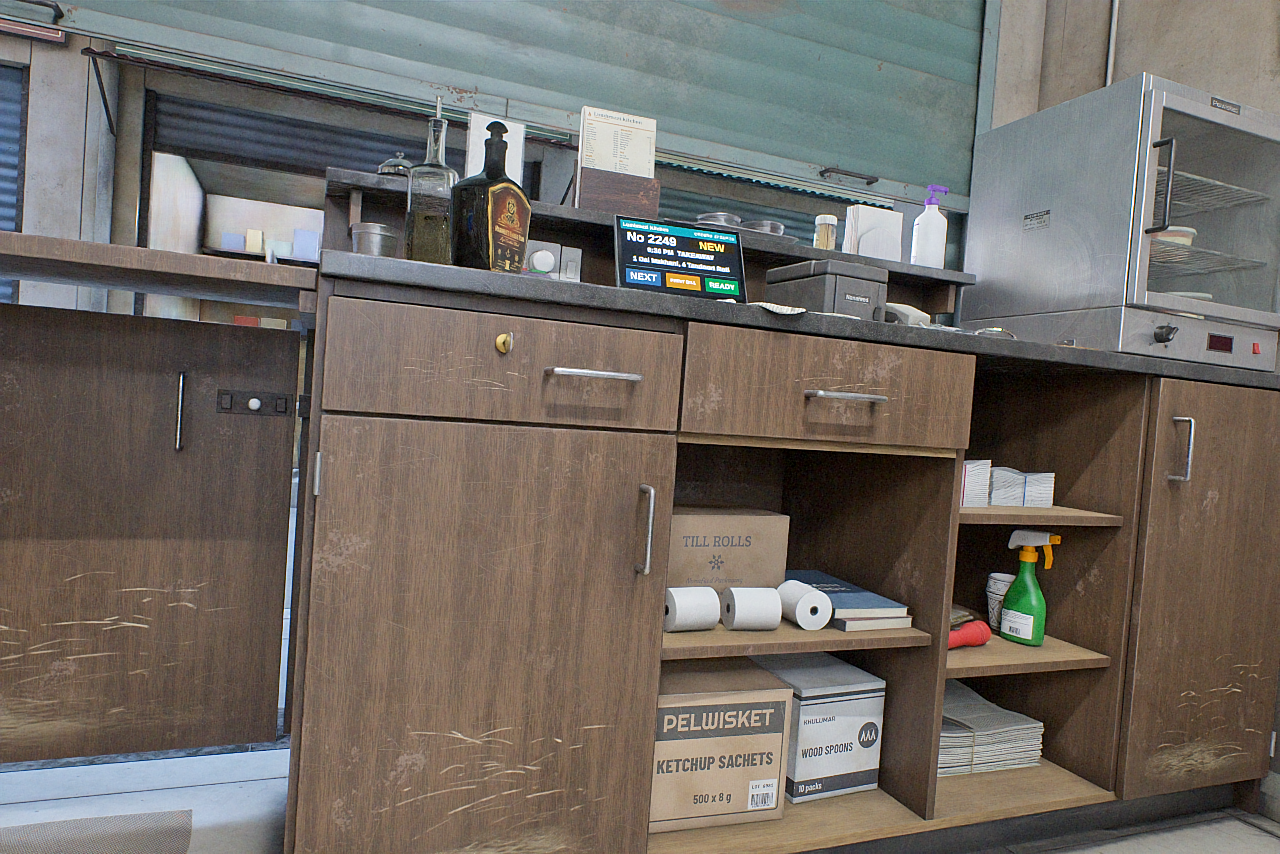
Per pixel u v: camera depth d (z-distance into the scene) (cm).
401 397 98.8
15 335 125.9
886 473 150.2
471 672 103.9
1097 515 151.8
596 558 109.4
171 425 134.5
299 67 152.7
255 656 141.2
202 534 137.1
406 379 98.9
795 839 127.0
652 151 160.6
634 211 156.3
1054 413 168.5
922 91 208.9
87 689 132.0
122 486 132.3
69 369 128.8
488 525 103.6
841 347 122.3
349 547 97.5
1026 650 154.1
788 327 118.0
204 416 136.2
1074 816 155.0
